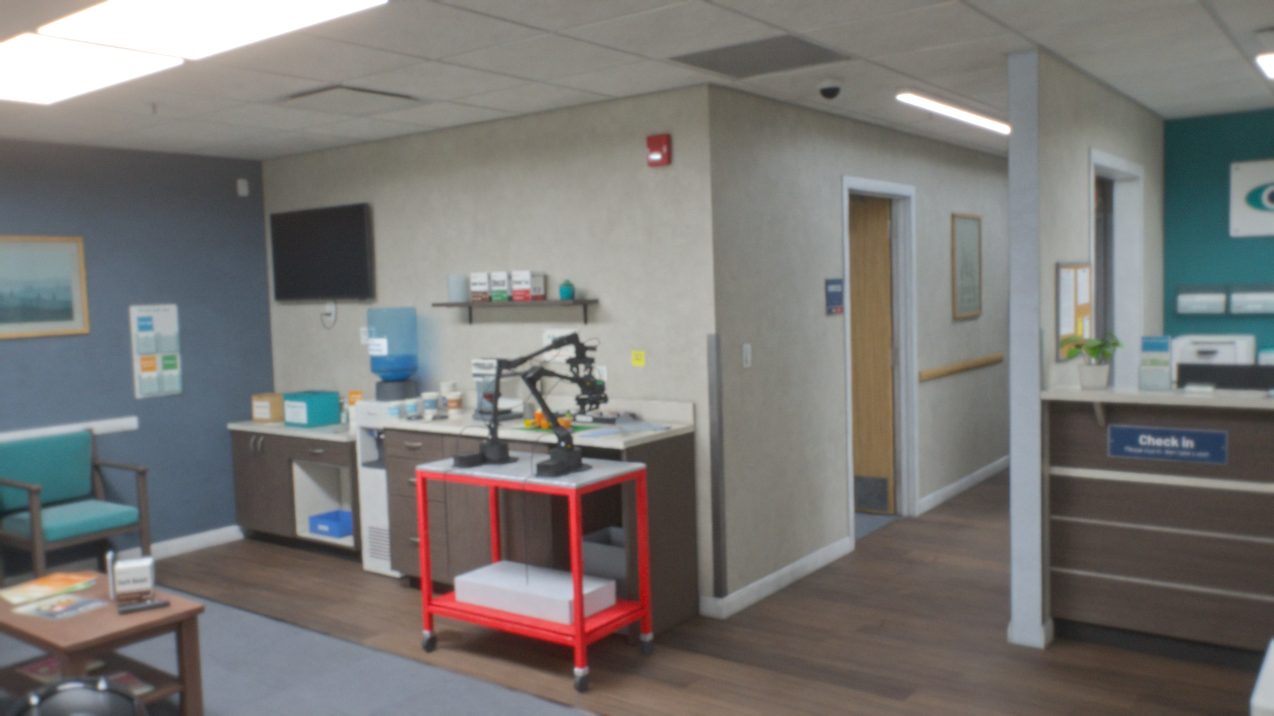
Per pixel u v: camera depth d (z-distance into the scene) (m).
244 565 5.875
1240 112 5.865
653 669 4.094
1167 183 6.120
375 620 4.817
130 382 5.944
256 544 6.360
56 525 5.068
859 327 6.577
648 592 4.237
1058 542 4.235
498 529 4.708
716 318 4.601
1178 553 3.964
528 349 5.296
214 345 6.361
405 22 3.327
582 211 5.006
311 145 6.024
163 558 6.093
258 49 3.629
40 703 2.333
